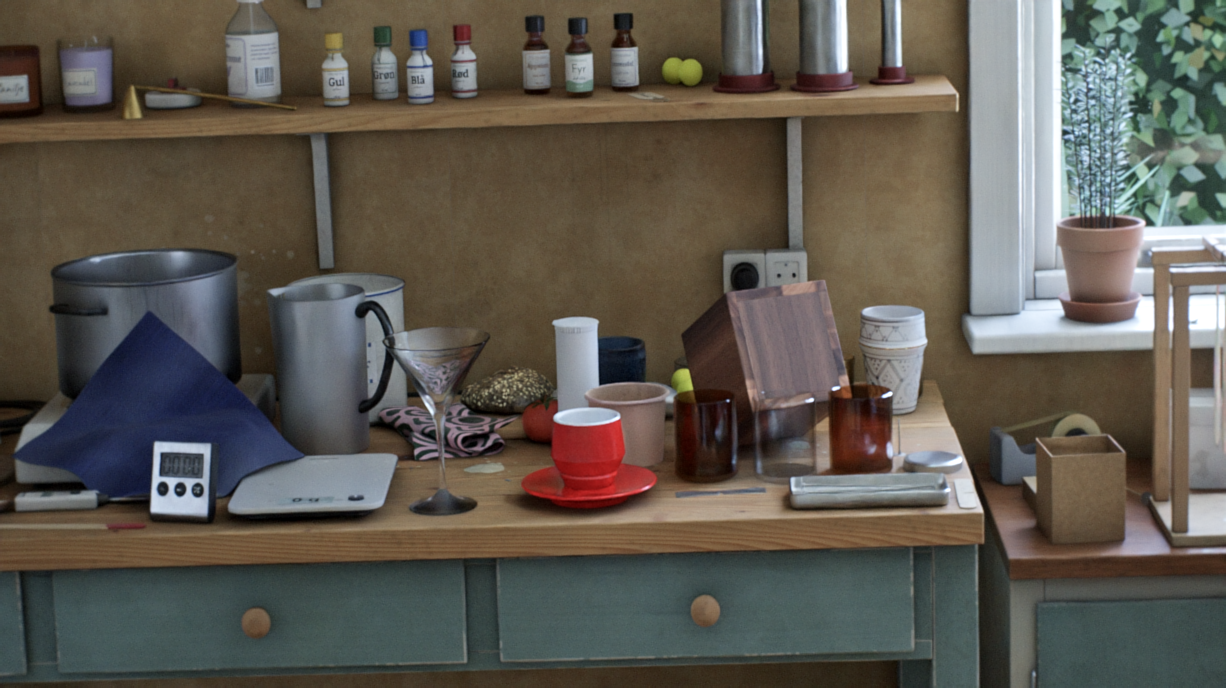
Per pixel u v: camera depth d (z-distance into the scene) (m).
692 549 2.958
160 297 3.184
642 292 3.561
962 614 2.995
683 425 3.360
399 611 3.006
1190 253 3.255
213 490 3.013
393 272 3.568
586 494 3.002
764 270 3.520
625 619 2.999
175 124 3.343
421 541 2.966
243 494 3.048
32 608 3.030
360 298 3.266
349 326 3.253
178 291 3.192
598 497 2.979
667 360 3.575
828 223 3.538
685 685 3.649
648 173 3.534
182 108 3.443
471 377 3.588
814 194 3.532
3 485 3.202
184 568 3.006
